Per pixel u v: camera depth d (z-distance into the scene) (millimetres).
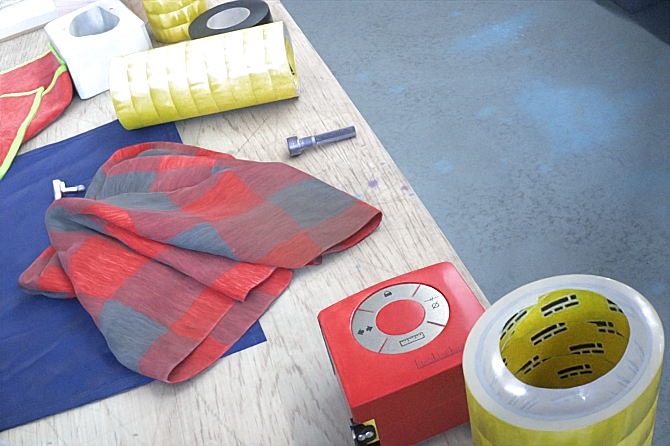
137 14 871
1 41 981
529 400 248
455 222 1748
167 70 651
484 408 200
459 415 339
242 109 671
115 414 427
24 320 518
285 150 601
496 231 1676
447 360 329
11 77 869
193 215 522
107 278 496
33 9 995
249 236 492
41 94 796
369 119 2210
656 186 1595
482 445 212
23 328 511
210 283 481
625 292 214
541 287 230
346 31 2691
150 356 442
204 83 643
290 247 483
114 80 661
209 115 680
